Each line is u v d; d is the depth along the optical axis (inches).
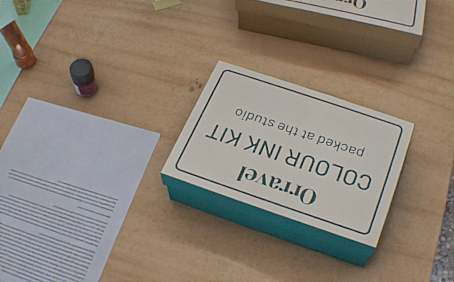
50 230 27.44
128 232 27.43
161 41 32.31
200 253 26.98
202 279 26.43
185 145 26.63
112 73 31.40
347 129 26.96
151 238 27.30
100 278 26.42
